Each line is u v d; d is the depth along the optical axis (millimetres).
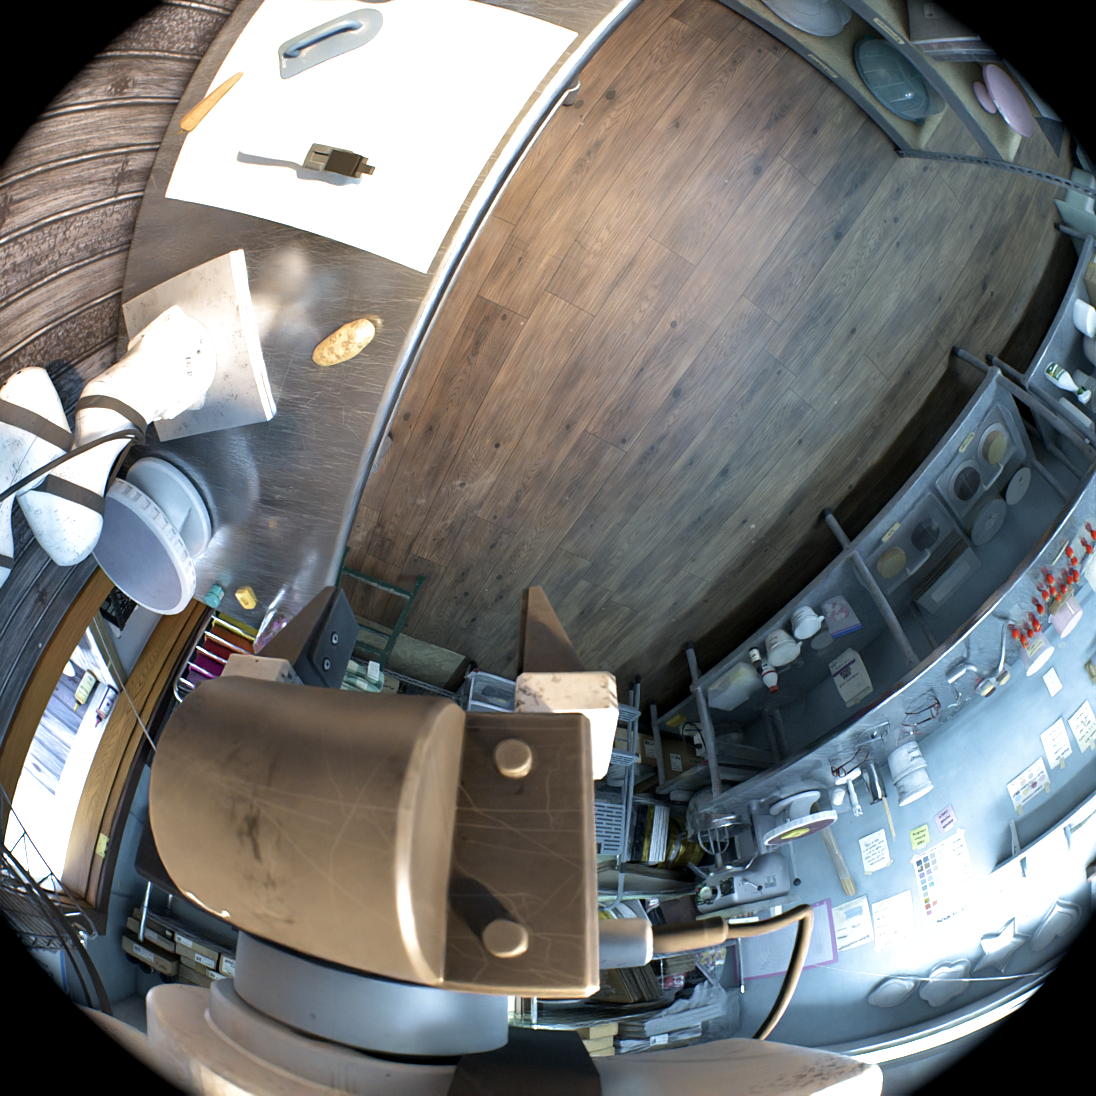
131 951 546
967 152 676
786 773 1458
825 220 1075
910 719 1288
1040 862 529
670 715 2493
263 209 430
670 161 1025
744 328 1364
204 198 394
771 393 1507
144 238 406
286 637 110
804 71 704
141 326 493
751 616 2251
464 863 55
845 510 1820
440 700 63
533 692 92
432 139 400
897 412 1499
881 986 837
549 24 288
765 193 1054
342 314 548
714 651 2429
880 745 1408
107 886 624
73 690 998
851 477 1711
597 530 1910
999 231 859
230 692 56
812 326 1330
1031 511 1297
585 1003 1492
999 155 367
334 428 660
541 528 1907
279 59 265
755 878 1656
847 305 1259
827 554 1985
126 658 1260
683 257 1229
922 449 1593
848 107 757
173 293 471
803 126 862
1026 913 459
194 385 534
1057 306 945
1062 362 900
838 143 871
